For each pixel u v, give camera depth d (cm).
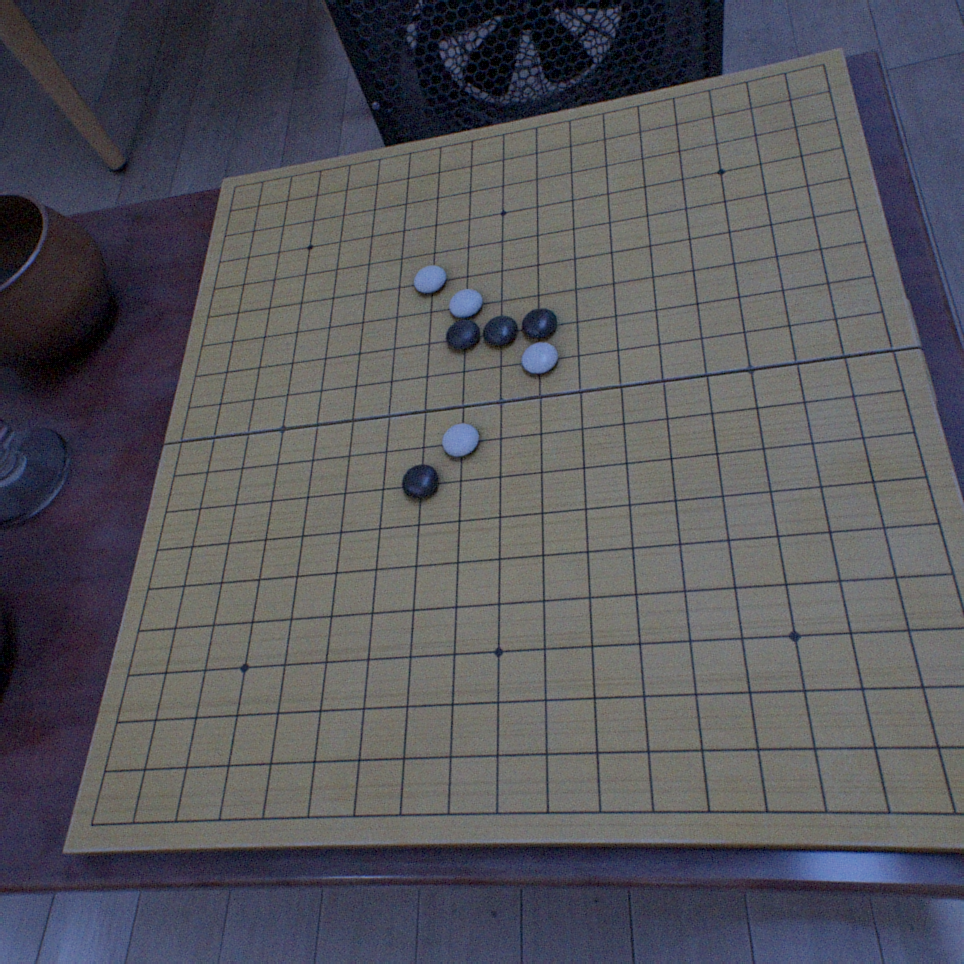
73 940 64.0
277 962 59.6
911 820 31.6
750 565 37.5
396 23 65.2
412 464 44.6
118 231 62.8
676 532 39.1
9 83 124.3
